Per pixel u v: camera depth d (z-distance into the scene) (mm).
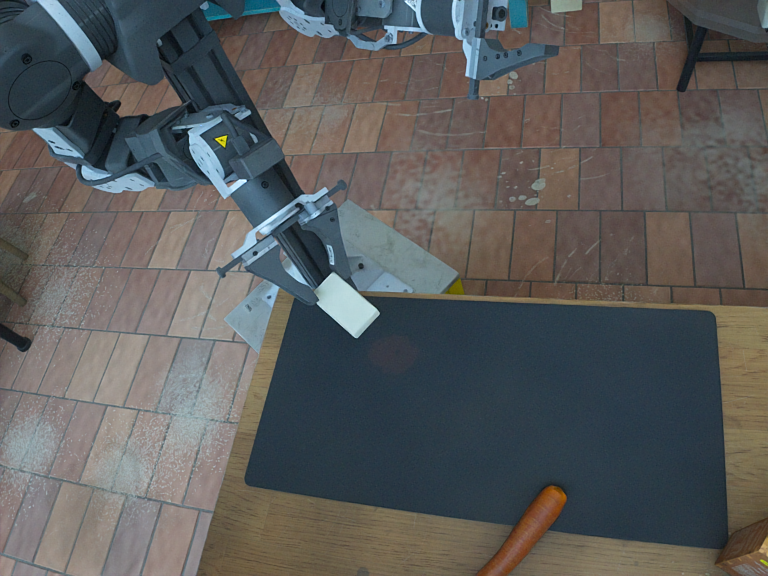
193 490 1541
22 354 1928
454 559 594
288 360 753
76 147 652
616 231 1626
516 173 1807
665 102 1810
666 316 664
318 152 2057
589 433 621
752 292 1446
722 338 639
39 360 1897
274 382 742
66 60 532
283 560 633
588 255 1610
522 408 652
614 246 1605
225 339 1759
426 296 756
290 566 628
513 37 2120
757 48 1833
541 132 1865
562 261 1620
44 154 2474
